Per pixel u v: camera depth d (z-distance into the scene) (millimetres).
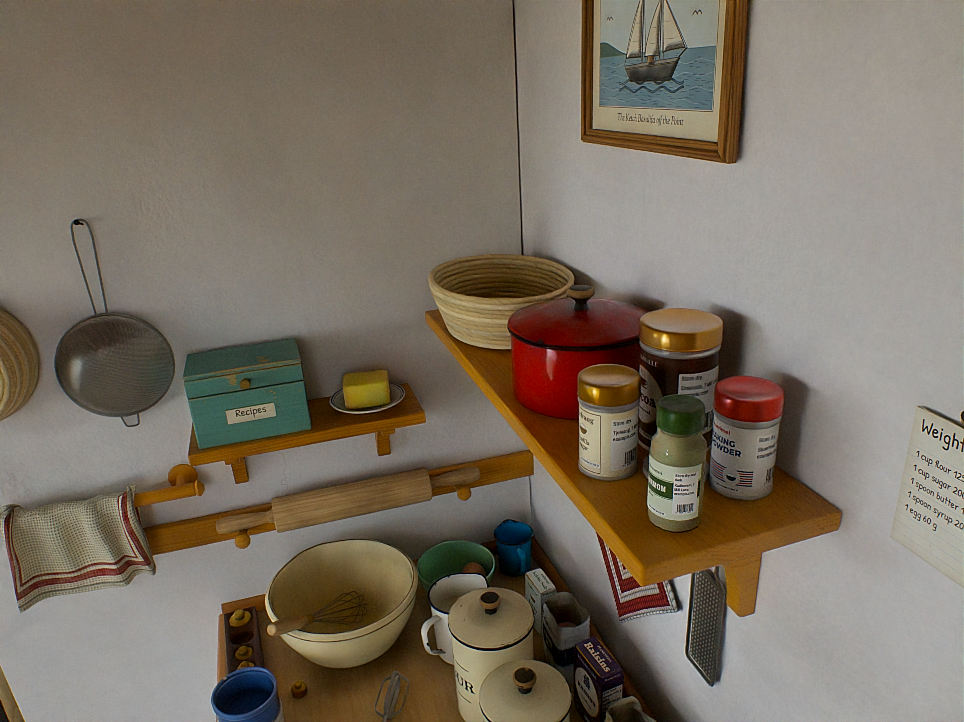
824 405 583
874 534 550
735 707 790
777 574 678
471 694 993
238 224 1066
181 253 1054
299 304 1136
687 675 888
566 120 971
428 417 1275
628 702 932
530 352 756
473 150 1138
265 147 1042
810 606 637
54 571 1087
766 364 647
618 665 958
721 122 619
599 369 650
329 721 1044
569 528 1222
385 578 1253
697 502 554
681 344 632
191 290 1076
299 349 1161
